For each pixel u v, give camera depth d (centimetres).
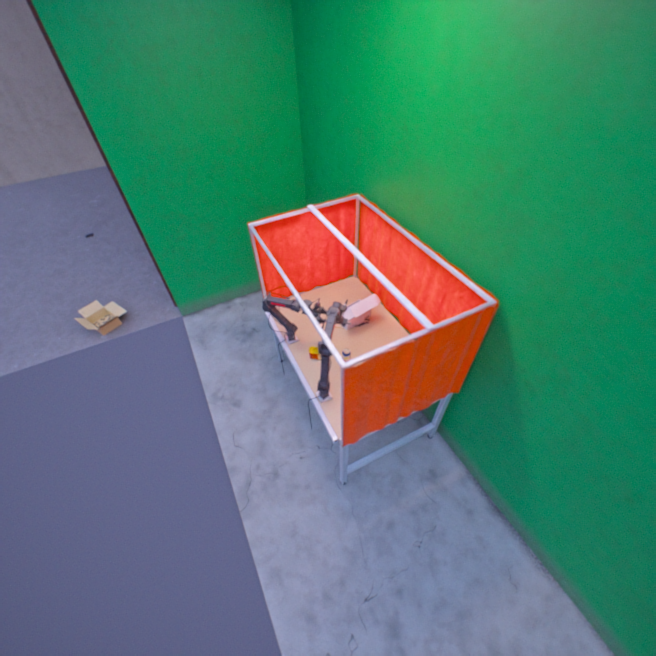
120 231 543.4
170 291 395.2
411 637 199.6
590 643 194.7
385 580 218.9
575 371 151.8
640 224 112.0
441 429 280.2
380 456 255.7
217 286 395.9
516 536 232.7
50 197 617.7
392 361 160.5
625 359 130.8
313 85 273.8
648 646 167.8
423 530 237.5
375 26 189.3
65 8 213.2
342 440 200.4
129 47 237.0
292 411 306.9
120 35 231.4
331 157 288.6
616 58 103.2
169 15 235.7
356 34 205.8
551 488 190.2
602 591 182.5
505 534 233.8
